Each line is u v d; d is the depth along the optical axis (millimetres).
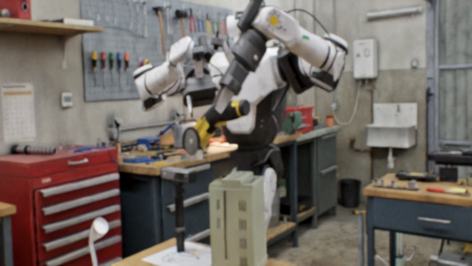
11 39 2836
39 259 2490
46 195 2480
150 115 3803
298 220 4750
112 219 2891
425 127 5520
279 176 2038
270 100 1781
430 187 2383
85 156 2742
